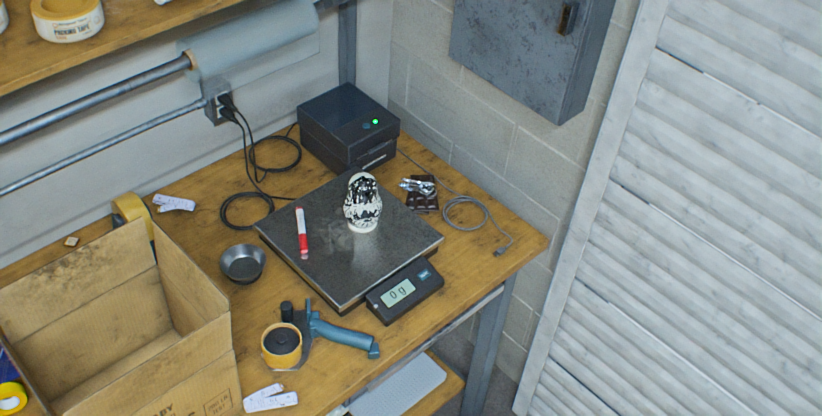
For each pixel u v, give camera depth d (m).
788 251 1.532
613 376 2.118
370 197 1.718
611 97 1.637
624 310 1.970
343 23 2.019
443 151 2.327
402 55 2.257
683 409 1.969
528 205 2.146
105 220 1.856
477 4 1.781
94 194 1.822
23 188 1.672
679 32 1.499
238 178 1.983
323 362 1.617
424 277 1.740
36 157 1.651
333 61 2.139
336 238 1.777
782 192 1.487
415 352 1.755
